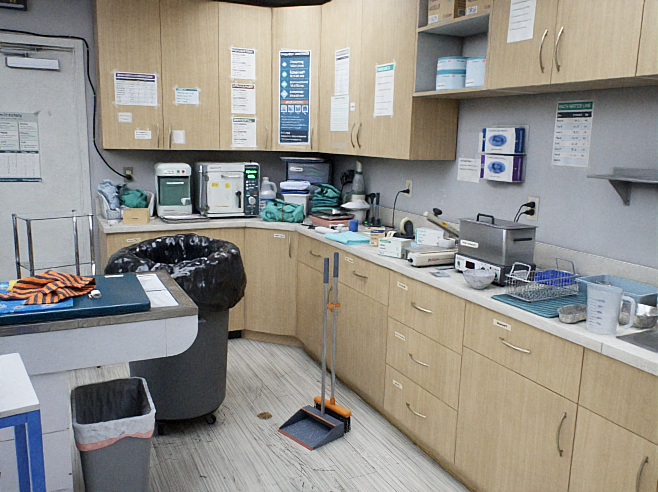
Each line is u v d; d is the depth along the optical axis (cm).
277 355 411.9
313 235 378.9
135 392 246.2
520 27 248.0
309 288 396.5
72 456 278.7
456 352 255.7
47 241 431.3
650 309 206.1
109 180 417.9
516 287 249.4
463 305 248.7
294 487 258.2
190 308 209.0
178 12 403.6
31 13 394.4
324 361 303.5
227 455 282.6
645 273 236.7
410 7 319.7
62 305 197.8
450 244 301.7
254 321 433.8
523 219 298.3
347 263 343.4
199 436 299.7
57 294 204.1
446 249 297.9
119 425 210.5
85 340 195.6
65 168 427.6
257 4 458.6
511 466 228.1
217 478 263.6
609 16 209.5
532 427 216.6
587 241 263.7
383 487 259.7
